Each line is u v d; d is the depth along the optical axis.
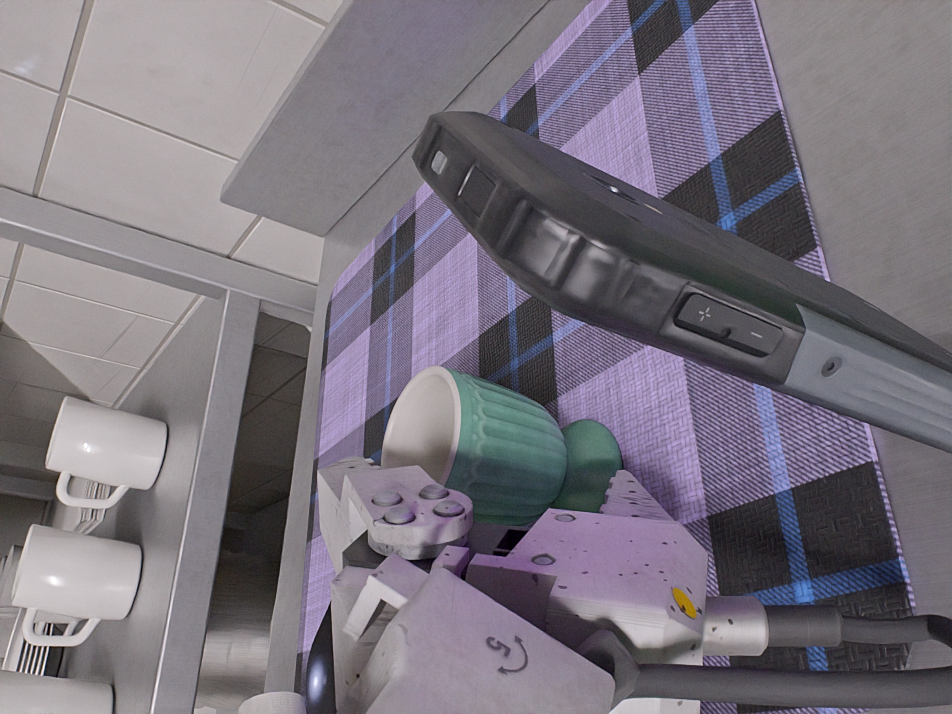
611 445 0.263
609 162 0.315
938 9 0.210
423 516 0.155
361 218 0.547
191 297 0.754
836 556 0.193
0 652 1.376
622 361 0.278
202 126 0.527
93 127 0.532
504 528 0.168
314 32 0.449
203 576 0.576
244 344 0.651
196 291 0.662
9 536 1.439
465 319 0.381
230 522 1.561
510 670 0.101
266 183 0.546
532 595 0.137
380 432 0.428
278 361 0.888
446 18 0.409
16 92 0.503
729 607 0.153
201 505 0.591
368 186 0.545
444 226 0.427
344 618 0.143
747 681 0.111
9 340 0.863
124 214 0.627
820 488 0.201
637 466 0.258
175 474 0.643
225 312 0.650
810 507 0.202
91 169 0.575
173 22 0.446
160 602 0.579
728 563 0.219
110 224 0.618
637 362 0.271
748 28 0.267
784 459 0.213
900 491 0.186
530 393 0.320
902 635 0.152
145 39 0.458
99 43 0.462
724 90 0.269
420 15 0.408
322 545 0.455
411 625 0.101
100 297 0.761
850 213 0.217
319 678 0.328
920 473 0.183
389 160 0.518
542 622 0.134
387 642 0.099
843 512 0.195
